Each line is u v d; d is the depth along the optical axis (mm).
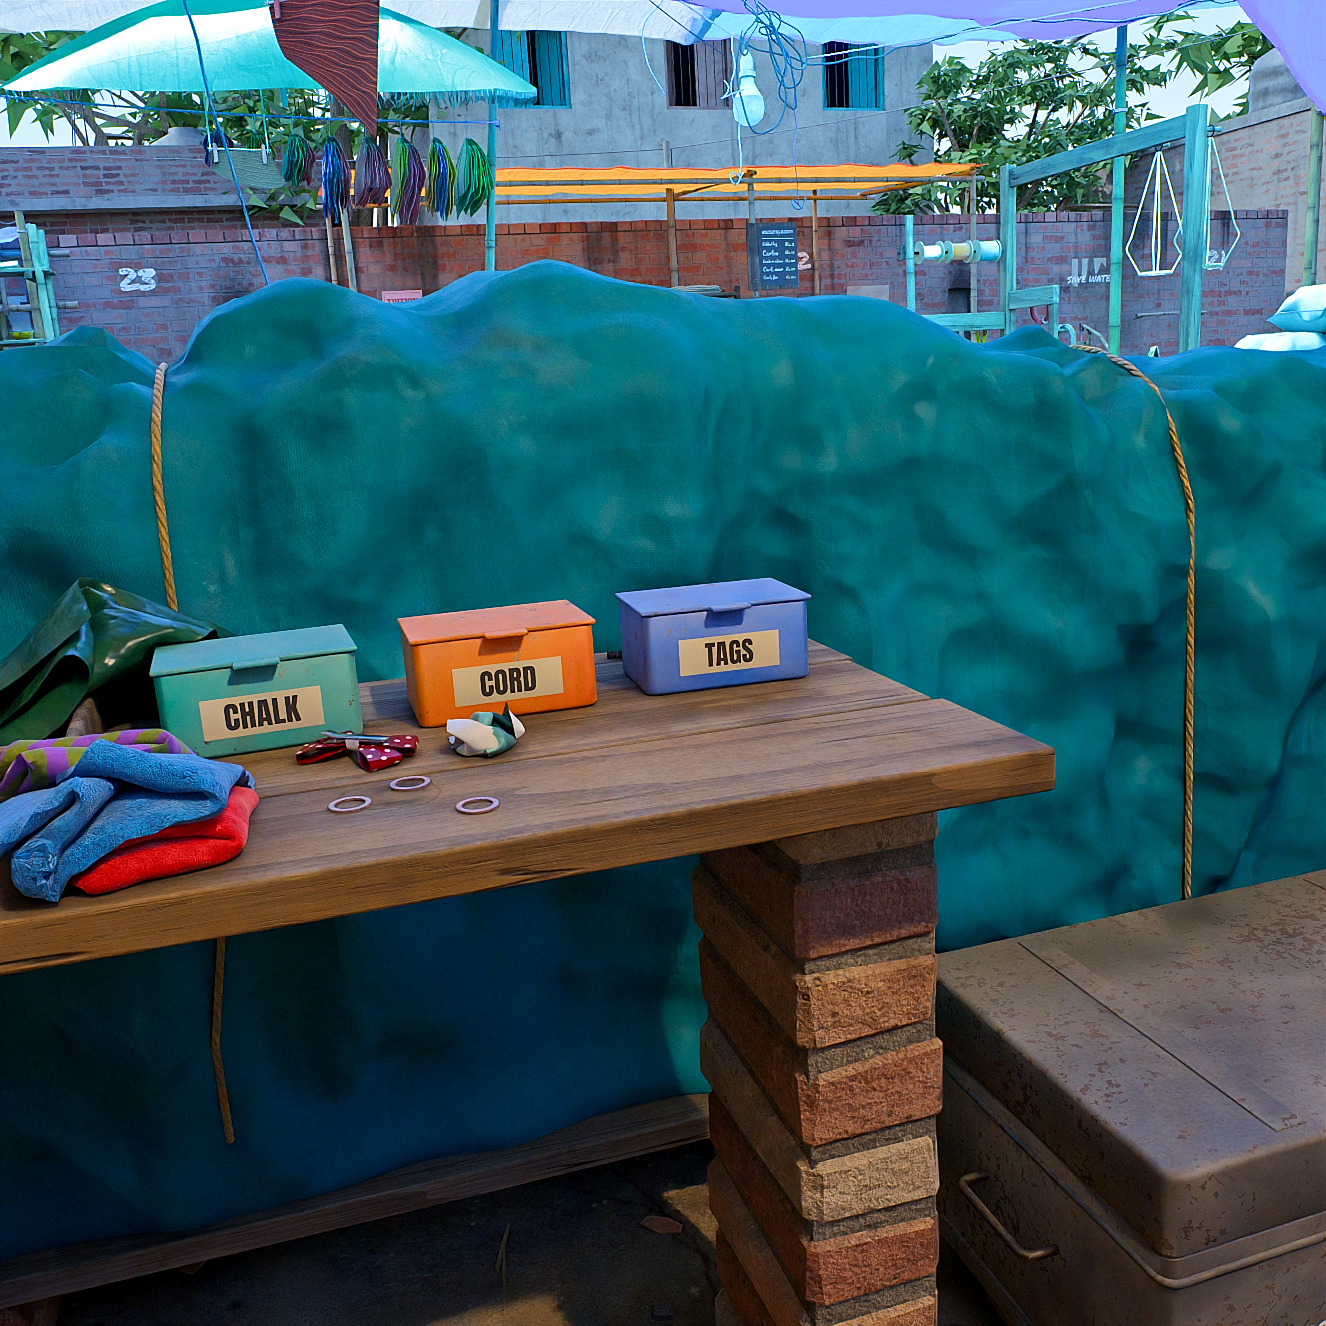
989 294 10501
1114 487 1338
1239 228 11134
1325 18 2189
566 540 1191
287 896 599
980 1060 1120
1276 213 11221
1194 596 1425
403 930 1176
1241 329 11362
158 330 8600
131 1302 1317
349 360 1117
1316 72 2187
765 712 834
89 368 1129
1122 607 1354
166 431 1101
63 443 1105
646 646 884
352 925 1137
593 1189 1463
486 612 911
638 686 927
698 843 661
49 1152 1152
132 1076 1104
